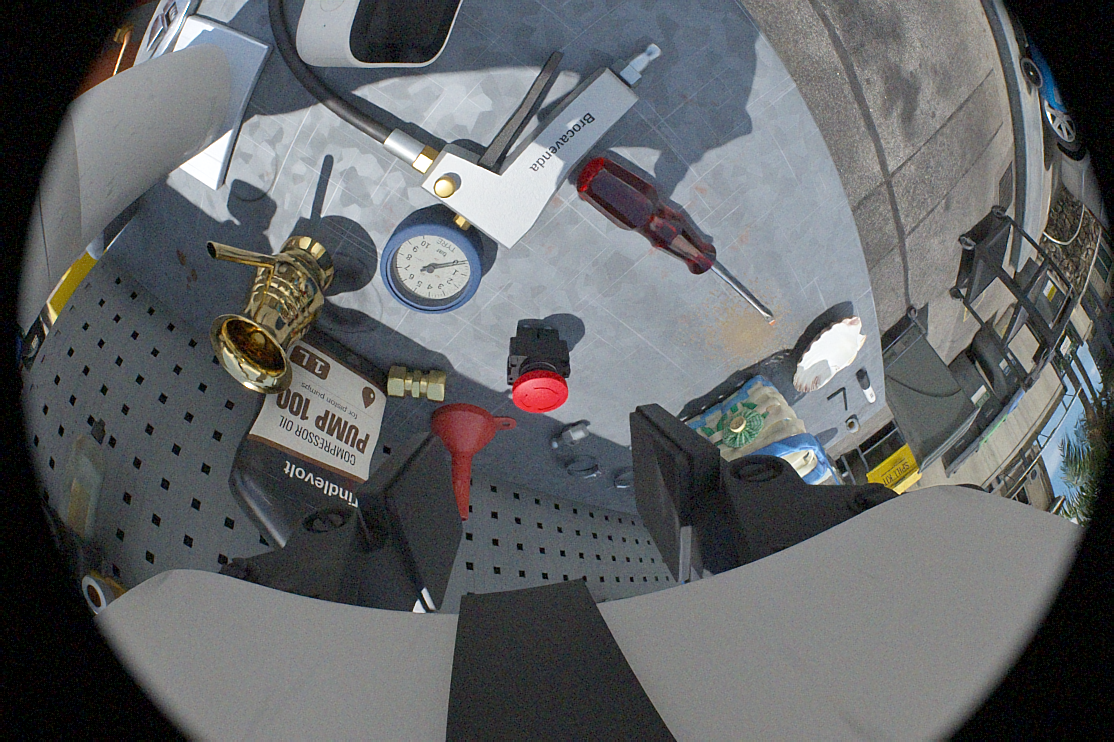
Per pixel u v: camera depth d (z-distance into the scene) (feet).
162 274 0.641
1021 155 2.174
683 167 0.750
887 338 6.072
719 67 0.584
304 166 0.612
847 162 3.410
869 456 10.361
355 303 0.885
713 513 0.172
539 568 1.399
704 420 1.322
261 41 0.361
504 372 1.125
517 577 1.293
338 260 0.792
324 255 0.761
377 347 0.997
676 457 0.203
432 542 0.223
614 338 1.083
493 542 1.405
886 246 4.359
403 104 0.581
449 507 0.284
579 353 1.107
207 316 0.799
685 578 0.202
